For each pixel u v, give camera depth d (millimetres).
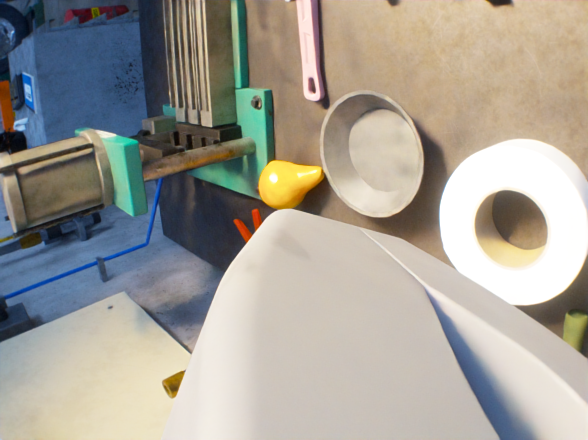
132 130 1549
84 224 1155
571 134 338
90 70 1355
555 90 336
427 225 498
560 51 318
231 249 850
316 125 580
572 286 378
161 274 969
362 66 493
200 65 621
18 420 495
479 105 401
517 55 352
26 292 893
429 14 404
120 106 1483
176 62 665
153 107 922
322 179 587
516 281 376
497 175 360
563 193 316
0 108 2022
